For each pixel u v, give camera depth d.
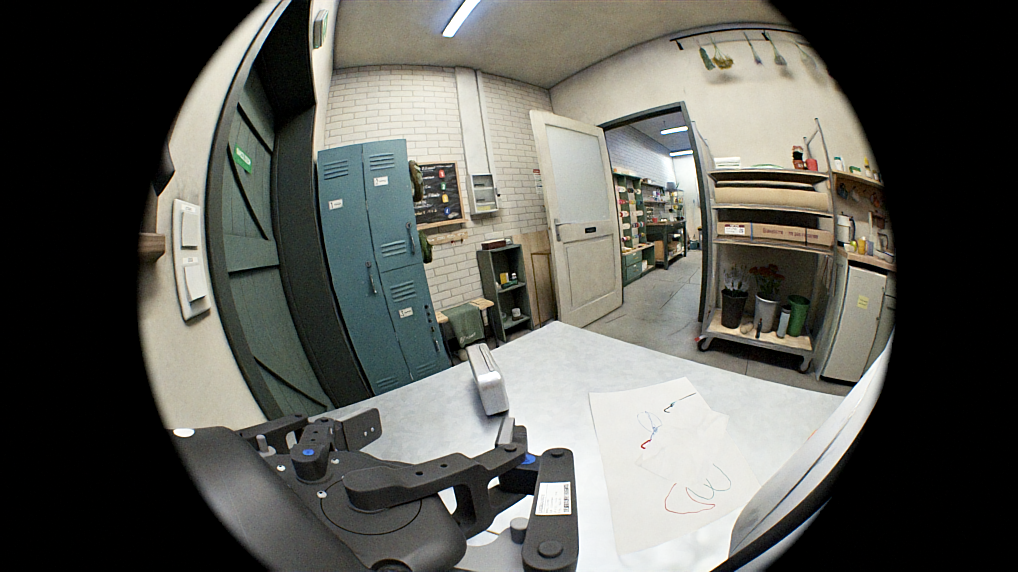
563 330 0.483
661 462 0.153
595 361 0.354
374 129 1.499
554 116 1.779
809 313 0.817
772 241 0.854
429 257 1.533
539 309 2.574
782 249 1.036
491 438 0.233
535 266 2.577
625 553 0.076
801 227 0.661
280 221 0.800
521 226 2.525
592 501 0.137
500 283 2.422
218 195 0.129
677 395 0.233
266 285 0.655
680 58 1.091
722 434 0.148
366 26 0.734
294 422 0.068
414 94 1.615
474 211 2.078
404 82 1.522
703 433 0.162
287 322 0.819
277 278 0.795
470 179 1.996
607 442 0.200
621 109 1.876
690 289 2.705
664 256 3.801
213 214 0.123
